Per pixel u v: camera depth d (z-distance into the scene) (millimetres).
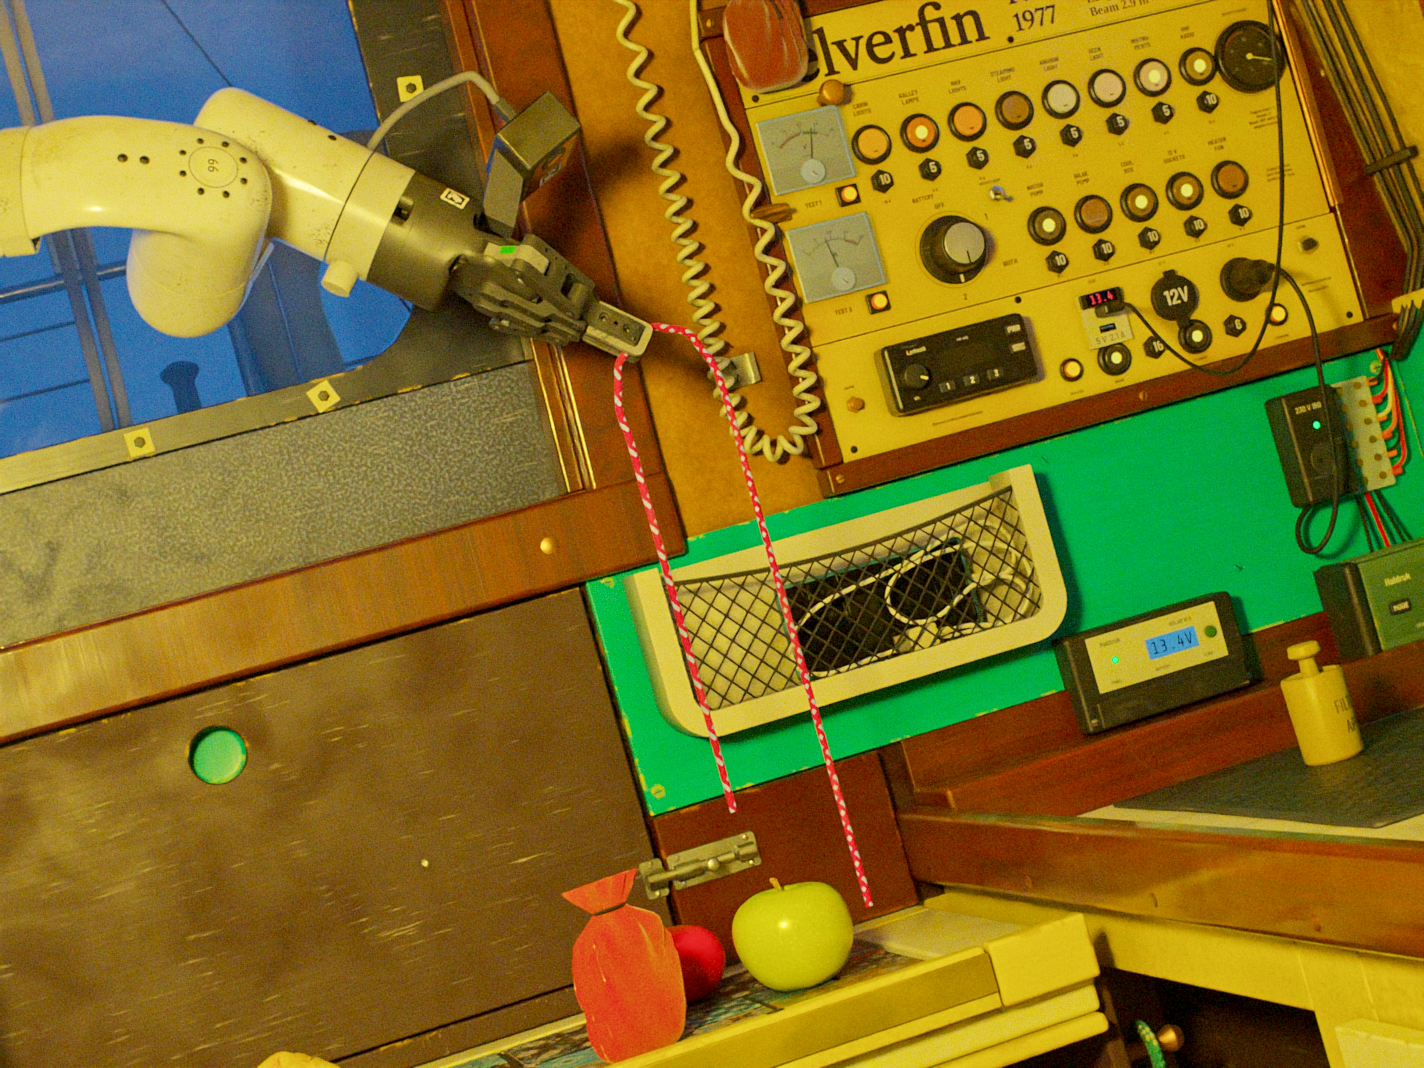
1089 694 1841
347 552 1793
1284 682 1688
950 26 1878
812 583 1809
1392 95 1880
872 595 1785
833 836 1809
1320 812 1491
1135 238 1901
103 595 1750
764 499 1833
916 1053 1501
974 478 1866
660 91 1839
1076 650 1841
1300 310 1929
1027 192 1883
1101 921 1563
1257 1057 1633
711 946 1671
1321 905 1216
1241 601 1909
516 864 1753
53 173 1444
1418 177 1894
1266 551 1918
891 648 1795
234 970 1702
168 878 1697
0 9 1775
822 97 1822
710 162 1843
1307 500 1898
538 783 1762
